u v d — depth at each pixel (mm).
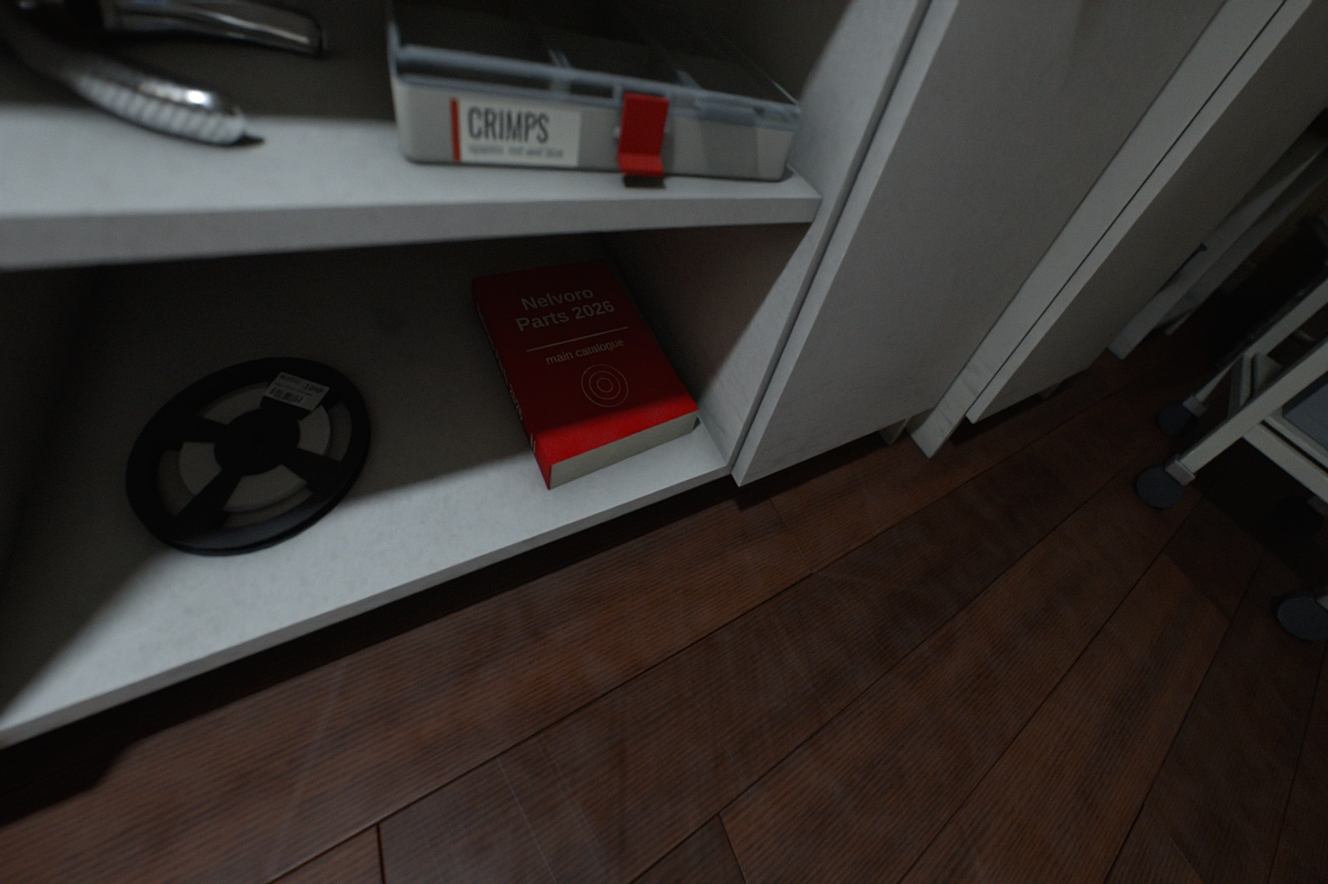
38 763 344
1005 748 563
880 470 791
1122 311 842
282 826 362
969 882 468
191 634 326
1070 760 574
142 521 347
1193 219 701
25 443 350
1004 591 709
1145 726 633
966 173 398
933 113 331
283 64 274
